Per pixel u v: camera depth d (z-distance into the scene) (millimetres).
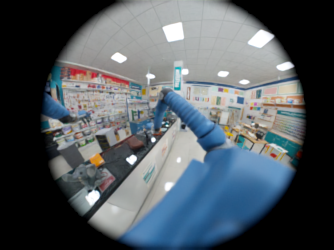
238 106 4526
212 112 5380
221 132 199
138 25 686
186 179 122
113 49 1236
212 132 200
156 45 1579
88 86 1836
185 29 919
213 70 3027
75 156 631
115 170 396
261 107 2404
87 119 338
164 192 828
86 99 1991
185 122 281
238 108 4188
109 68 2313
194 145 2399
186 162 1599
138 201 488
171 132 2007
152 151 913
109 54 1387
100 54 1166
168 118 2375
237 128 2102
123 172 405
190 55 2132
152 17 543
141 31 897
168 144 1802
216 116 5419
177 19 632
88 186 154
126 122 3469
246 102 3894
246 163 57
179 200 76
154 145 911
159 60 2599
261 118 2389
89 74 1681
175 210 57
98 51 990
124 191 348
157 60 2587
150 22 671
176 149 2170
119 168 430
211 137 198
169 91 333
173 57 2374
